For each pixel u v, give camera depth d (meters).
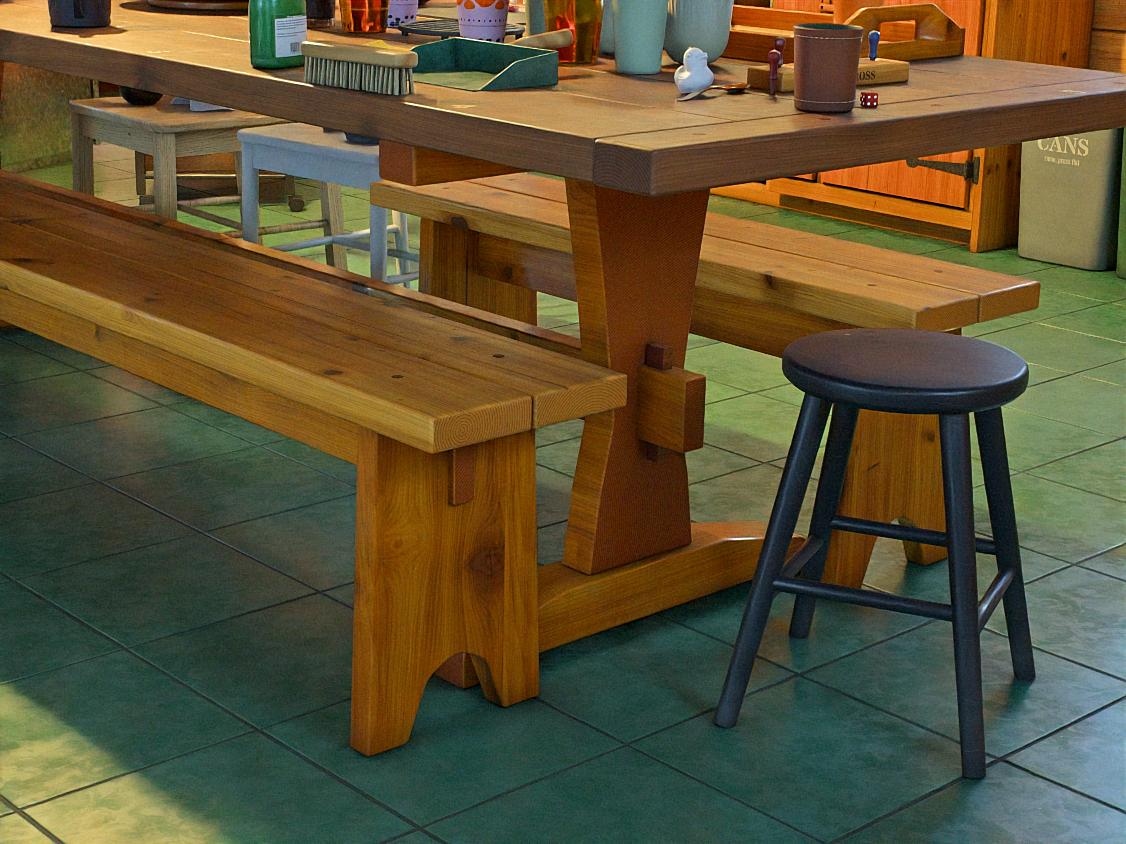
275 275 2.666
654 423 2.547
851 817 2.151
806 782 2.229
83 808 2.134
